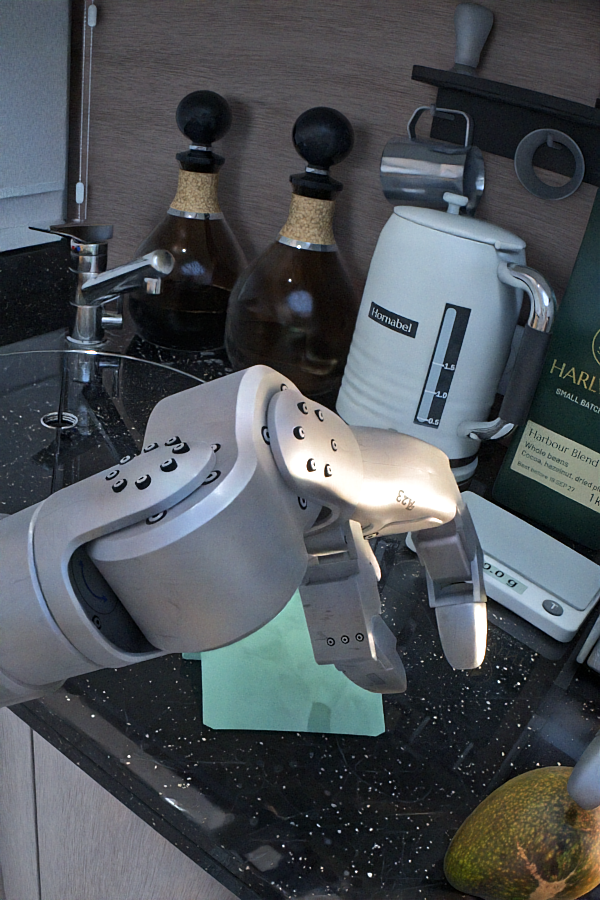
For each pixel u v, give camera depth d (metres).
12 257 0.975
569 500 0.604
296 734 0.449
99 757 0.442
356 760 0.436
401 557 0.588
